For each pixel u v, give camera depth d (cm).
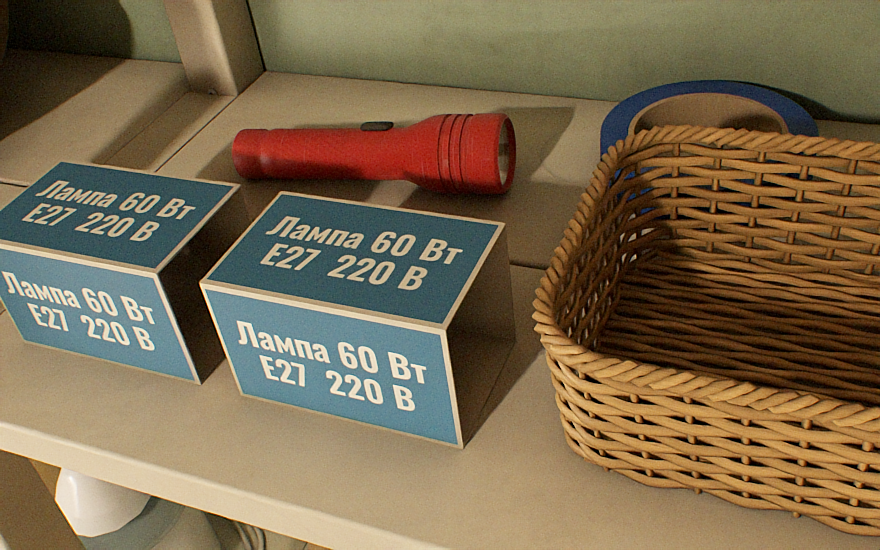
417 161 49.8
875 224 40.3
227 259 38.2
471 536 34.3
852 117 52.9
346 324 35.3
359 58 63.6
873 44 49.9
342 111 60.9
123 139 61.6
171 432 40.3
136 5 68.4
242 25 63.9
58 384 43.6
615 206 41.4
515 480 36.1
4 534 51.2
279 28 64.6
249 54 65.2
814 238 41.6
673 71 55.3
